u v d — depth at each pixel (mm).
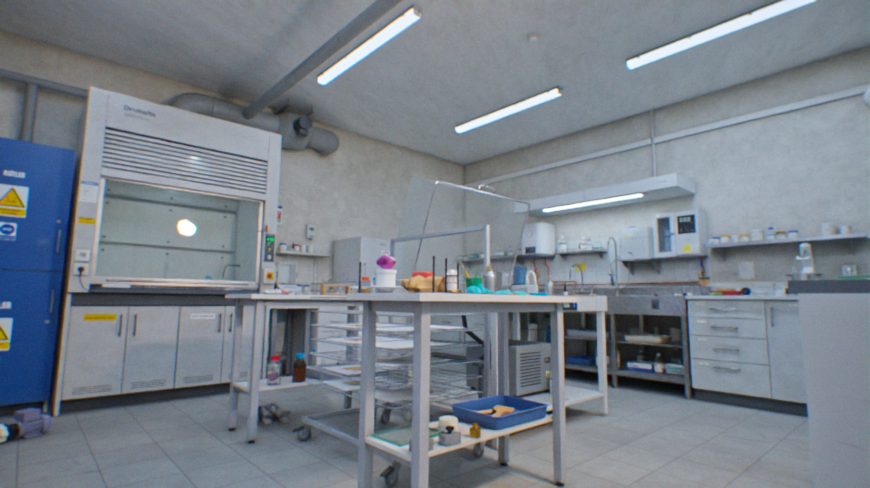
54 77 3986
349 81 4601
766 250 4276
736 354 3777
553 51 4007
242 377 4091
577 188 5829
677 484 2133
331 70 4280
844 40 3791
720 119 4667
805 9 3398
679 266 4833
